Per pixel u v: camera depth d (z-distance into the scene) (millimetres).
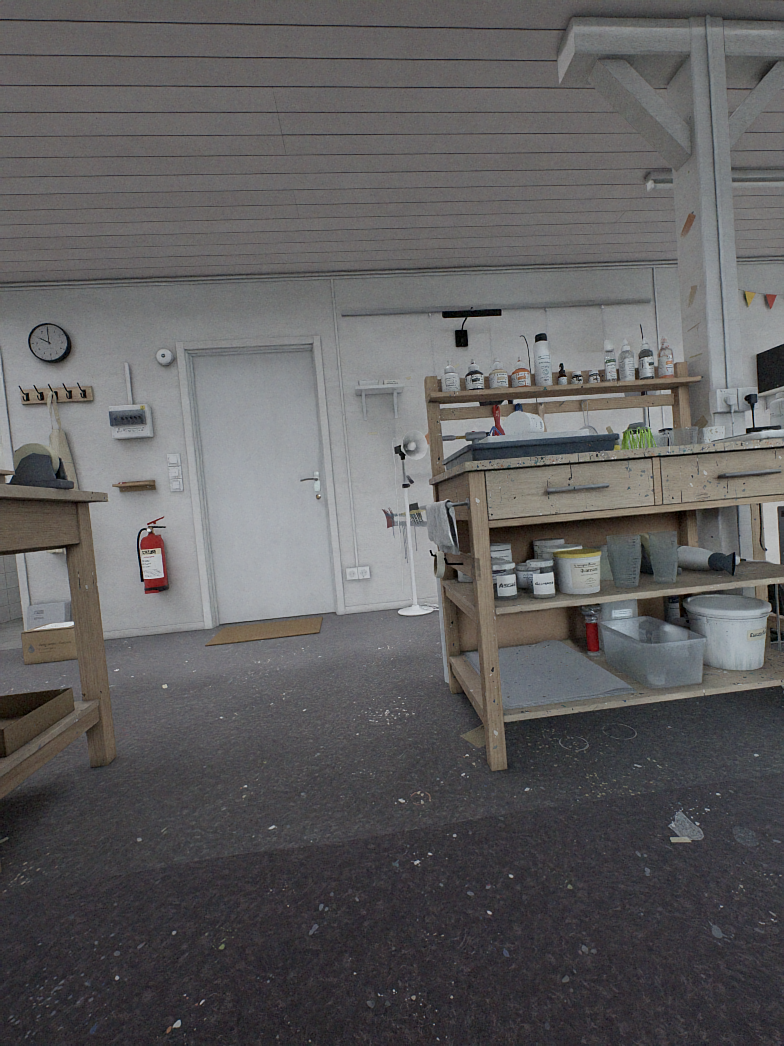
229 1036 639
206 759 1405
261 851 992
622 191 2605
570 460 1189
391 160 2228
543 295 3367
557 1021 623
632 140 2232
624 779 1134
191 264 2963
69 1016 684
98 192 2272
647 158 2362
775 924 732
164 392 3122
